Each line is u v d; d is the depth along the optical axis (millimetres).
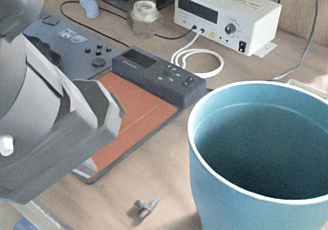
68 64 836
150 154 672
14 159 277
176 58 863
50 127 283
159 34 935
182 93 732
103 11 1001
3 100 241
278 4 887
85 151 347
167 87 744
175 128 718
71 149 338
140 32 907
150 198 609
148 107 739
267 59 879
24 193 344
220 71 842
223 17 871
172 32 943
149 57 807
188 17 932
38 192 354
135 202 592
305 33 941
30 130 269
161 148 682
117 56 806
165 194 615
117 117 356
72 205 596
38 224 755
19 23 239
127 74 794
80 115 315
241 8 869
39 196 605
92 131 337
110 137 352
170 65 767
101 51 873
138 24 883
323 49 914
